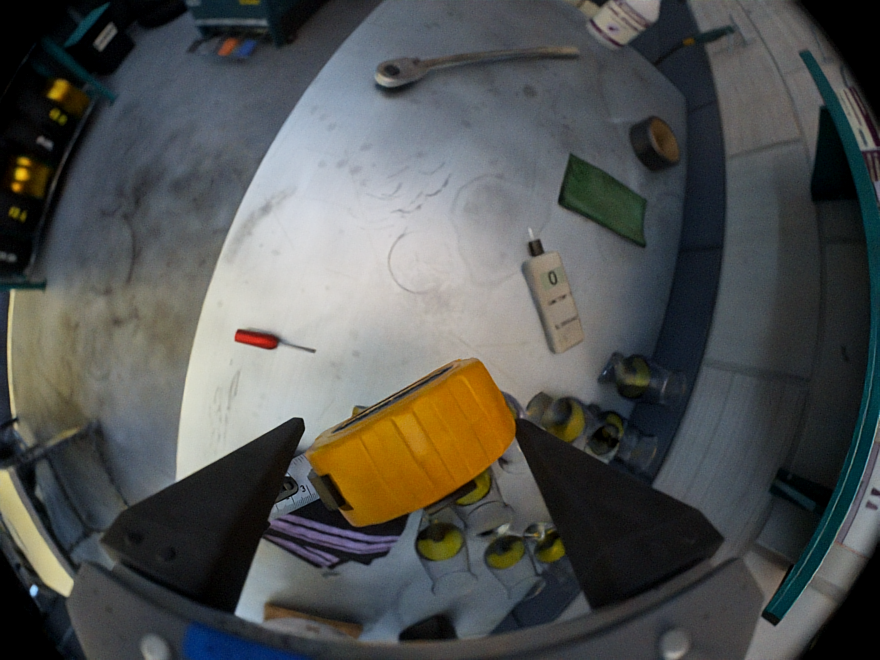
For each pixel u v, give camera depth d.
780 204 0.233
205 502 0.053
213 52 0.904
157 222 0.991
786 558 0.102
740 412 0.264
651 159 0.393
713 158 0.378
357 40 0.309
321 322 0.346
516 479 0.420
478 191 0.367
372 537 0.352
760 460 0.208
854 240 0.099
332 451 0.083
